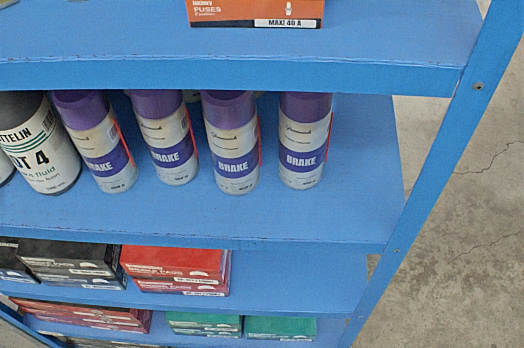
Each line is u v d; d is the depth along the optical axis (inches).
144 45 15.49
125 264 33.72
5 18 16.54
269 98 31.61
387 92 16.11
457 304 71.75
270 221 27.07
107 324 48.72
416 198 21.93
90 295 38.49
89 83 16.26
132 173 27.66
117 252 36.60
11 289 38.62
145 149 29.64
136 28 15.93
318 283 39.03
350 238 26.48
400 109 91.37
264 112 31.01
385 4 16.46
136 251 33.95
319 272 39.51
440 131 17.67
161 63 15.38
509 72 96.72
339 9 16.29
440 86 15.69
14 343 64.18
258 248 27.45
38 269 35.89
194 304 38.18
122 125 30.63
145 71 15.71
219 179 27.08
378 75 15.45
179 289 37.37
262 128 30.36
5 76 15.97
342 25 15.87
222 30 15.78
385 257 27.82
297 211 27.37
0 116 21.79
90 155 24.59
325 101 22.02
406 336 69.46
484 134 88.31
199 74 15.78
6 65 15.49
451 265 75.10
